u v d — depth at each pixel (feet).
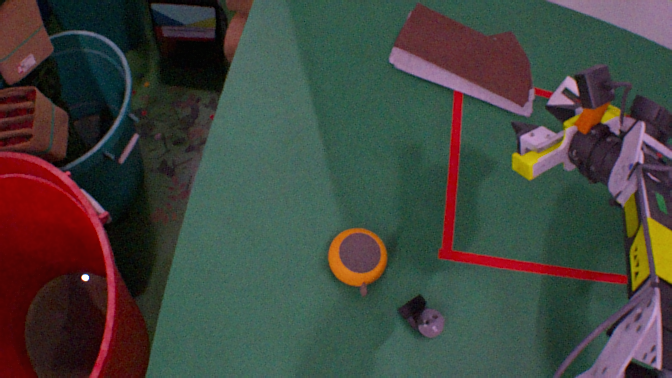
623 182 1.603
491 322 2.540
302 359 2.352
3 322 4.032
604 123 2.120
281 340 2.377
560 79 3.285
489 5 3.479
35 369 4.340
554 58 3.358
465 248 2.694
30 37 3.701
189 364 2.265
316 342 2.395
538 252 2.737
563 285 2.672
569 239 2.795
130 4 5.516
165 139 5.720
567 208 2.877
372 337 2.439
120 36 5.778
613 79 3.375
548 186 2.921
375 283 2.555
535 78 3.252
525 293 2.627
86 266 4.739
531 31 3.434
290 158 2.780
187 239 2.520
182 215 5.380
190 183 5.542
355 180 2.776
